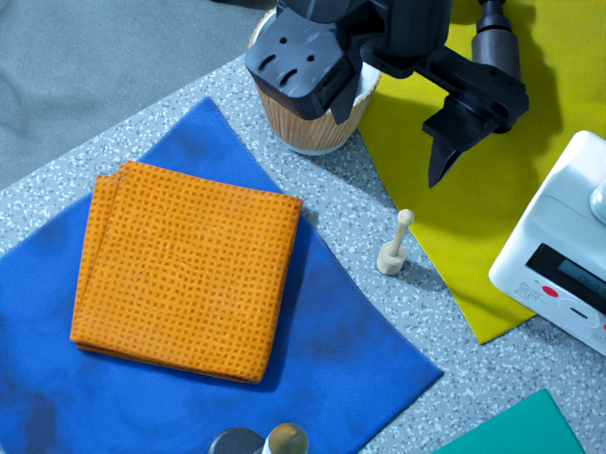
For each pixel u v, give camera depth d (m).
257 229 0.953
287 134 0.950
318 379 0.929
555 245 0.829
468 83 0.654
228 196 0.961
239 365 0.913
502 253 0.905
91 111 1.996
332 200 0.981
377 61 0.673
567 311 0.911
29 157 1.961
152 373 0.923
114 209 0.953
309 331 0.942
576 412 0.931
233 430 0.873
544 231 0.821
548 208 0.823
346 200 0.982
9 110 1.989
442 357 0.941
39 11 2.056
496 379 0.937
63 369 0.920
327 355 0.936
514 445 0.806
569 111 1.020
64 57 2.028
